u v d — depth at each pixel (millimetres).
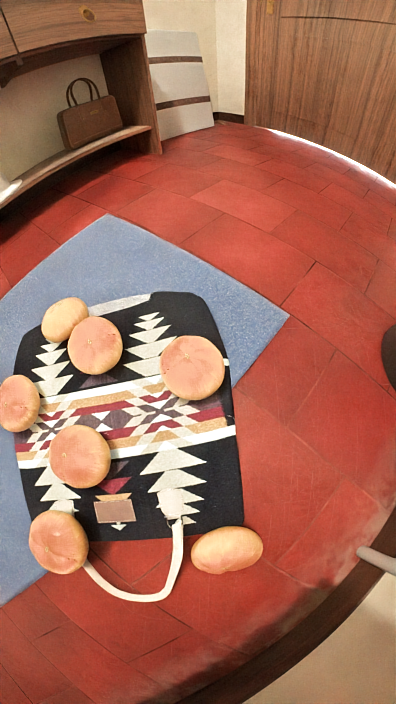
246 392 399
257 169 748
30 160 680
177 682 143
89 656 170
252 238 558
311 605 217
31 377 405
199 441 342
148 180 742
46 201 780
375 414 357
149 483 320
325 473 328
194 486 314
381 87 364
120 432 354
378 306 454
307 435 359
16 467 358
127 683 137
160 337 419
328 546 270
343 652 93
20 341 477
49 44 189
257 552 235
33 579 254
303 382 398
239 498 302
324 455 341
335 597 202
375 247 541
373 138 647
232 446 335
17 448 347
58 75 409
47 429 361
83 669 147
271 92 793
